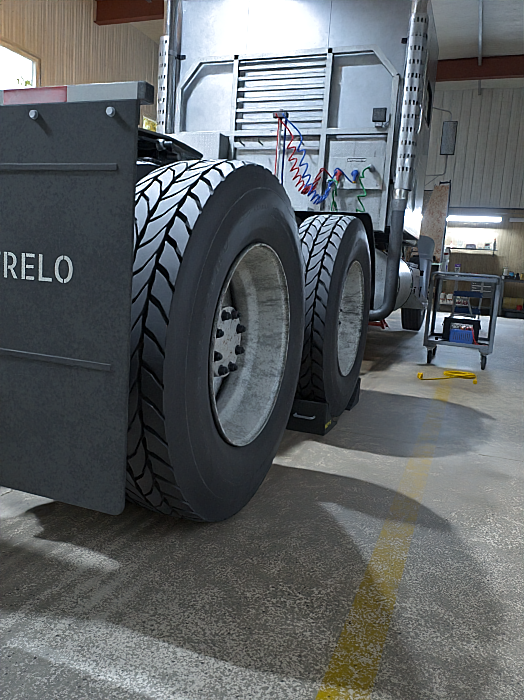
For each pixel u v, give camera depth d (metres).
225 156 5.049
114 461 1.053
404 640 1.171
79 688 0.981
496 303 4.746
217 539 1.548
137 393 1.204
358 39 4.680
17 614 1.169
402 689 1.031
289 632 1.172
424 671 1.083
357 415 3.023
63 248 1.043
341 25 4.717
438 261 9.543
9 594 1.235
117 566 1.377
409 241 6.721
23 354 1.102
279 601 1.279
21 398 1.119
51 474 1.112
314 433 2.610
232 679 1.027
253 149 5.053
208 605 1.245
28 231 1.068
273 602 1.273
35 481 1.129
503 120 13.448
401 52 4.571
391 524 1.717
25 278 1.083
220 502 1.511
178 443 1.265
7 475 1.154
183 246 1.214
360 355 3.192
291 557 1.478
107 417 1.048
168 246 1.217
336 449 2.413
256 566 1.422
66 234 1.037
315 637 1.161
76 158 1.012
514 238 13.617
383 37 4.608
